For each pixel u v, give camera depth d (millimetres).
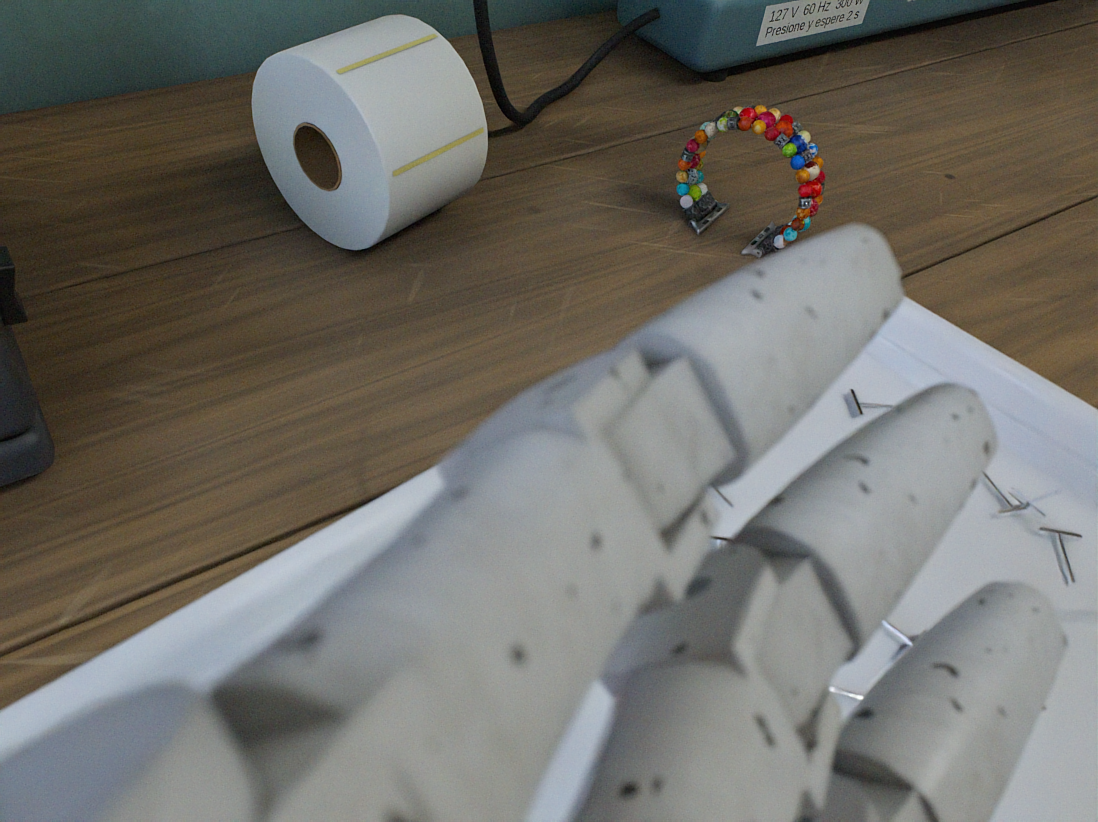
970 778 72
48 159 386
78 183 375
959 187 440
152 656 129
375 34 324
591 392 54
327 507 264
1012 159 467
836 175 438
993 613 83
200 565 246
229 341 312
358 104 302
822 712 66
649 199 406
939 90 523
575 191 405
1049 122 504
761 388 65
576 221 388
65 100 430
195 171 390
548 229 381
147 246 348
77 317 314
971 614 84
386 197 319
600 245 376
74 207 362
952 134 482
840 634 71
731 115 361
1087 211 434
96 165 386
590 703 144
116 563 244
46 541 247
